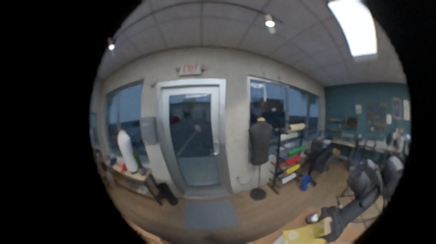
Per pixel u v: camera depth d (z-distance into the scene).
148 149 0.701
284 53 1.241
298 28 0.592
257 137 1.125
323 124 2.670
